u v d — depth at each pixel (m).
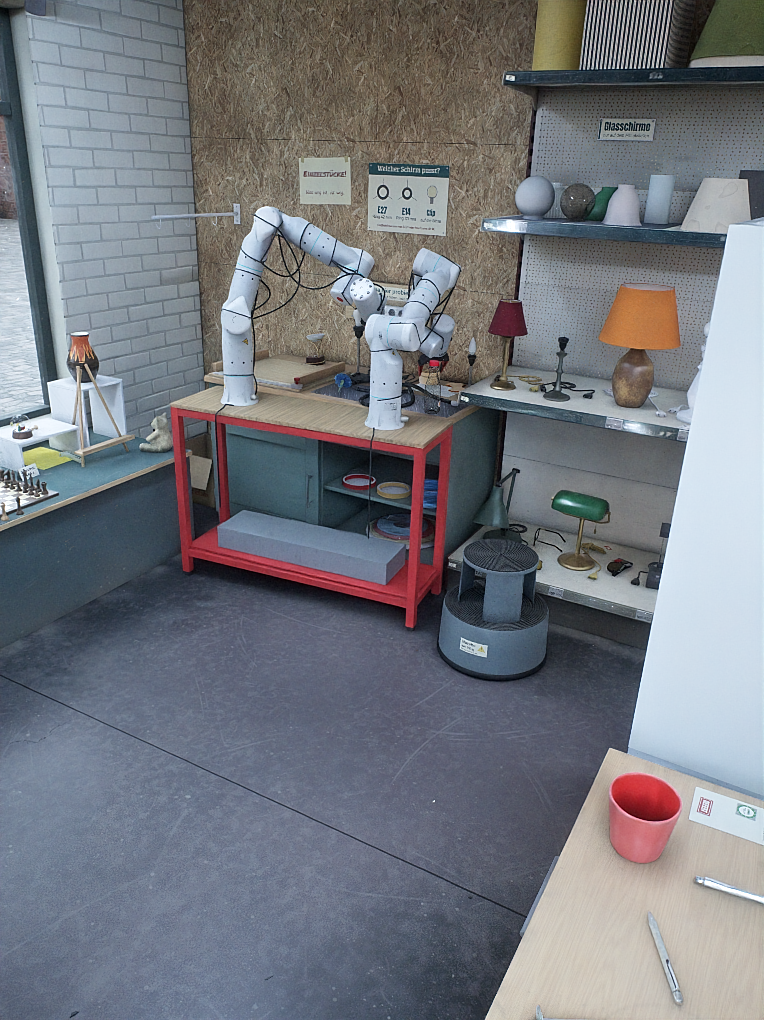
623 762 1.418
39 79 3.397
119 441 3.598
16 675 2.931
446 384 3.843
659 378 3.382
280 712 2.788
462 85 3.455
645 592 3.295
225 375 3.346
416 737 2.691
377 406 3.116
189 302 4.478
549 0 2.885
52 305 3.791
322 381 3.795
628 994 1.016
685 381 3.335
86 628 3.239
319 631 3.281
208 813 2.344
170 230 4.236
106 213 3.849
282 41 3.784
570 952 1.068
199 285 4.513
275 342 4.392
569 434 3.658
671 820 1.164
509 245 3.590
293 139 3.928
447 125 3.543
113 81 3.720
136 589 3.547
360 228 3.915
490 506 3.414
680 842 1.252
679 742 1.518
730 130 2.960
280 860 2.195
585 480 3.696
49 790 2.406
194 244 4.412
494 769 2.560
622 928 1.105
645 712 1.534
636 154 3.138
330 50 3.686
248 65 3.911
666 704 1.505
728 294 1.221
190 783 2.455
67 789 2.413
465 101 3.471
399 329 2.966
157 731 2.672
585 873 1.189
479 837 2.297
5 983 1.842
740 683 1.417
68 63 3.495
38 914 2.012
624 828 1.186
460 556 3.542
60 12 3.411
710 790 1.361
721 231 2.711
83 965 1.890
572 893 1.155
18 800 2.365
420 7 3.430
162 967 1.892
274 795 2.421
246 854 2.210
